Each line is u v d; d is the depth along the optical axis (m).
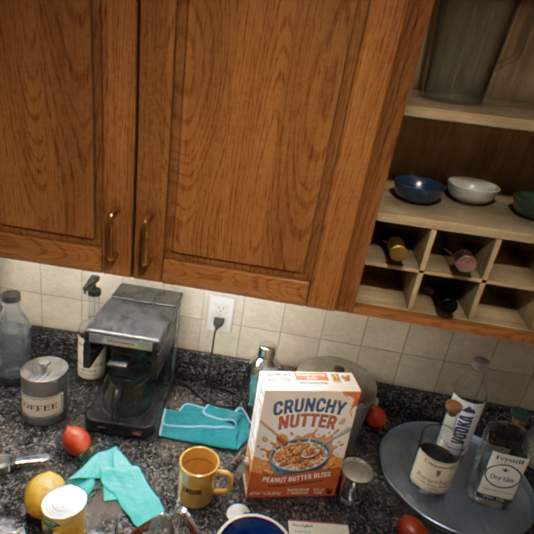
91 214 1.060
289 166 0.979
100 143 1.003
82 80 0.953
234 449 1.365
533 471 1.443
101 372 1.510
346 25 0.875
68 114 0.981
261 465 1.216
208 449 1.236
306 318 1.475
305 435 1.195
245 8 0.880
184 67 0.928
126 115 0.969
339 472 1.262
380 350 1.494
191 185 1.013
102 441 1.348
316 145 0.958
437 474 1.290
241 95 0.936
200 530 1.168
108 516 1.171
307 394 1.143
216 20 0.891
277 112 0.941
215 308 1.484
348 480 1.241
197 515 1.198
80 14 0.910
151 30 0.906
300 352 1.524
